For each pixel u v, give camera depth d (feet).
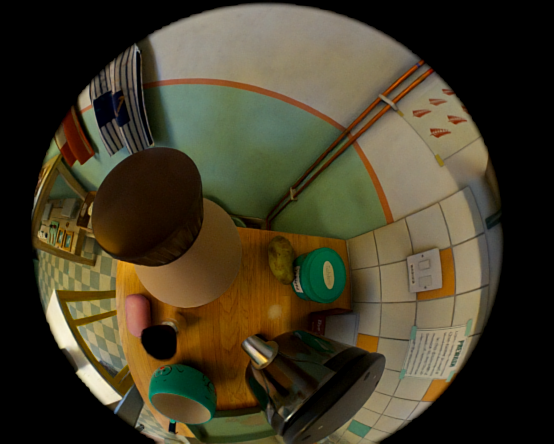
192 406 0.306
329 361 0.303
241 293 0.854
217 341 0.694
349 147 1.329
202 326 0.696
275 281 0.961
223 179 2.335
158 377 0.299
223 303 0.793
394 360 0.505
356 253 1.219
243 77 0.737
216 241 0.240
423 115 0.338
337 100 0.918
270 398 0.246
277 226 3.238
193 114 1.070
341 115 1.099
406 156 0.684
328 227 1.693
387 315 0.764
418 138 0.507
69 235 1.052
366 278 1.063
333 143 1.467
